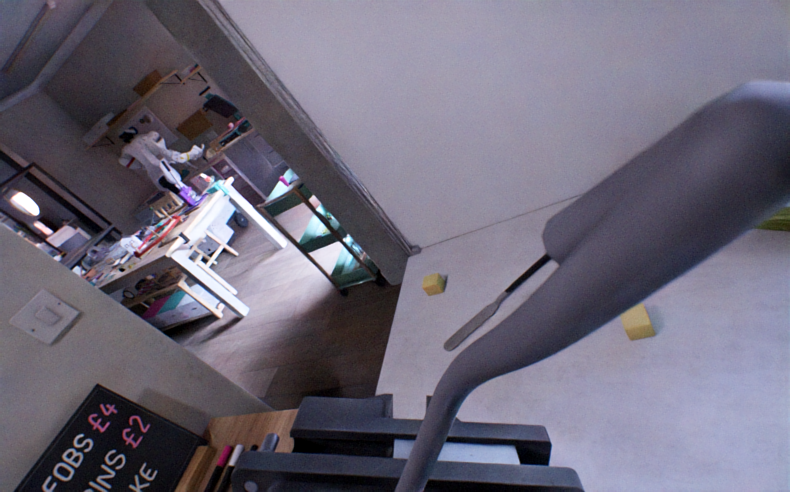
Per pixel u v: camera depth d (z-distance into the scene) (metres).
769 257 0.594
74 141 5.486
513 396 0.667
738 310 0.569
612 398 0.581
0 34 3.462
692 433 0.502
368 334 2.187
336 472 0.124
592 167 0.860
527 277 0.820
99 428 0.843
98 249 4.158
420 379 0.800
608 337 0.646
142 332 1.029
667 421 0.525
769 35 0.651
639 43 0.693
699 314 0.594
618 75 0.732
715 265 0.631
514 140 0.853
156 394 1.015
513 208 0.968
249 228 4.755
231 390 1.176
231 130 4.551
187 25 1.566
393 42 0.768
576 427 0.581
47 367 0.861
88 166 5.538
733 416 0.492
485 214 0.996
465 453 0.134
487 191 0.950
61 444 0.793
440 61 0.775
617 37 0.693
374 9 0.736
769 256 0.595
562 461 0.561
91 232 6.662
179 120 5.219
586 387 0.612
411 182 0.974
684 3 0.644
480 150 0.883
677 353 0.574
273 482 0.126
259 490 0.127
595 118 0.791
